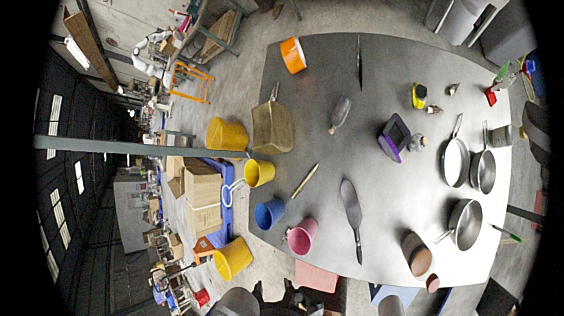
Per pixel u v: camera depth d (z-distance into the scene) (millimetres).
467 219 163
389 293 472
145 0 754
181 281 3258
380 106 344
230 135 1304
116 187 2810
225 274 1172
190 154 808
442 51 218
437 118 248
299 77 468
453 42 179
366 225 351
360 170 370
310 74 449
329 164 413
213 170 1509
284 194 480
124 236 2913
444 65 220
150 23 1215
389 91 329
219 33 1558
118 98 5281
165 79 1272
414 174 288
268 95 527
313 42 446
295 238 389
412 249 216
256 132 374
